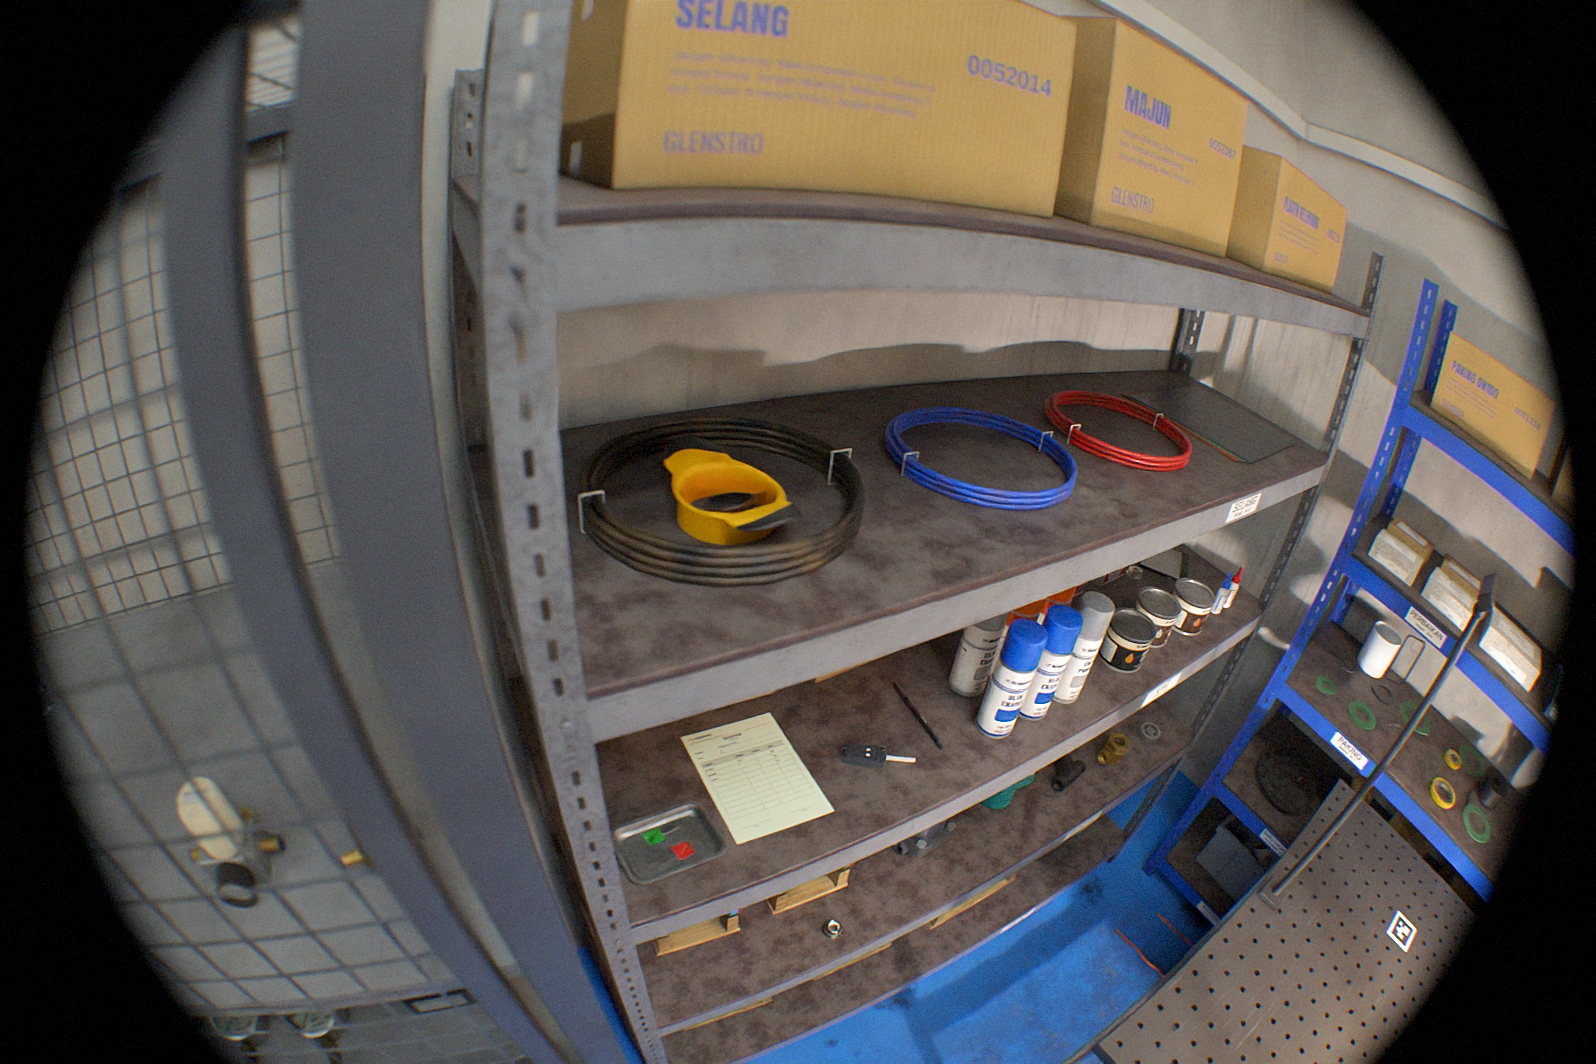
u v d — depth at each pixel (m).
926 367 1.218
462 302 0.774
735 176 0.467
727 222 0.403
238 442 0.155
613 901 0.717
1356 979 0.794
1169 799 2.284
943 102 0.498
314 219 0.138
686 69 0.404
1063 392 1.192
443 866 0.499
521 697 1.072
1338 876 1.021
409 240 0.157
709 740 1.049
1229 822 1.836
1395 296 1.336
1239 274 0.705
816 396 1.109
